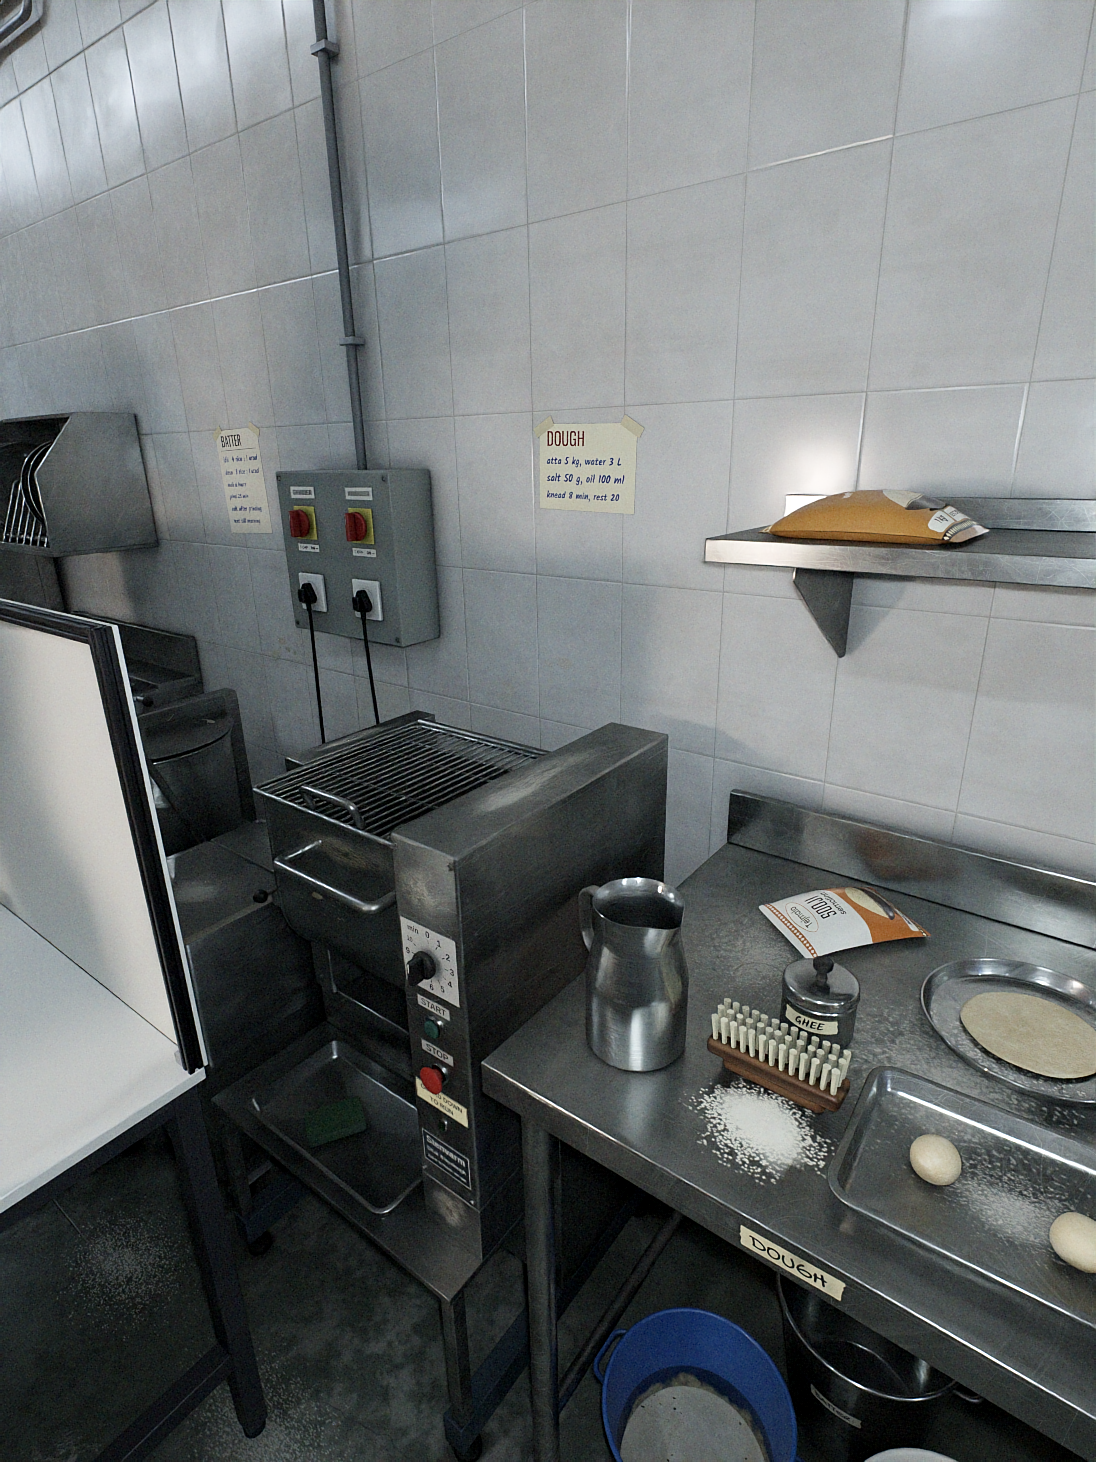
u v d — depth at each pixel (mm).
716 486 1269
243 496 2062
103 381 2330
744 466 1232
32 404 2650
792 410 1165
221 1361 1201
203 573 2289
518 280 1385
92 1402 1343
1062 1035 920
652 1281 1519
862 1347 1398
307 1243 1606
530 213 1335
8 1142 948
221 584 2247
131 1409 1332
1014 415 1002
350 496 1633
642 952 844
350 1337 1433
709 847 1474
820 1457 1249
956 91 948
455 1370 1161
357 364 1656
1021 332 974
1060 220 923
